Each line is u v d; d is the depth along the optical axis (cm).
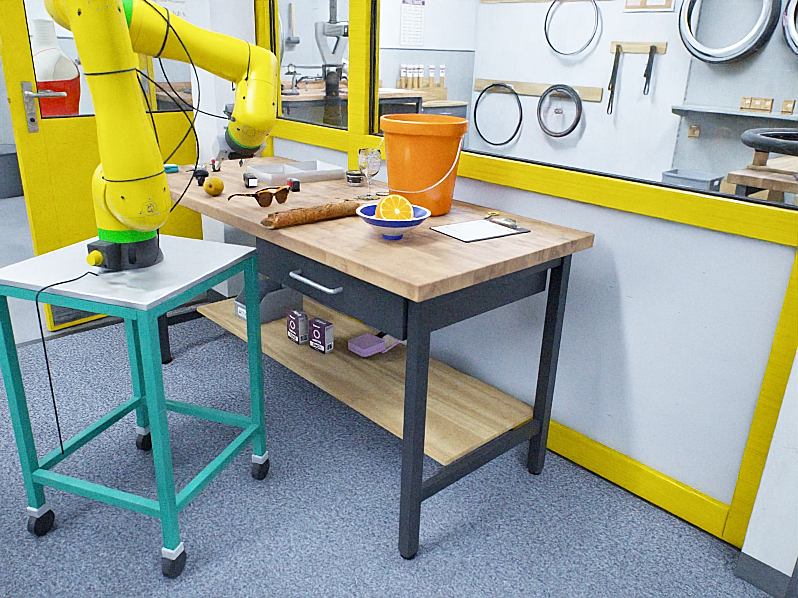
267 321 264.0
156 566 169.4
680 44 546.4
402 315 151.7
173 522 160.4
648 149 586.1
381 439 227.5
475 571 171.5
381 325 158.3
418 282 141.4
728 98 525.3
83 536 178.7
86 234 299.6
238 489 199.6
